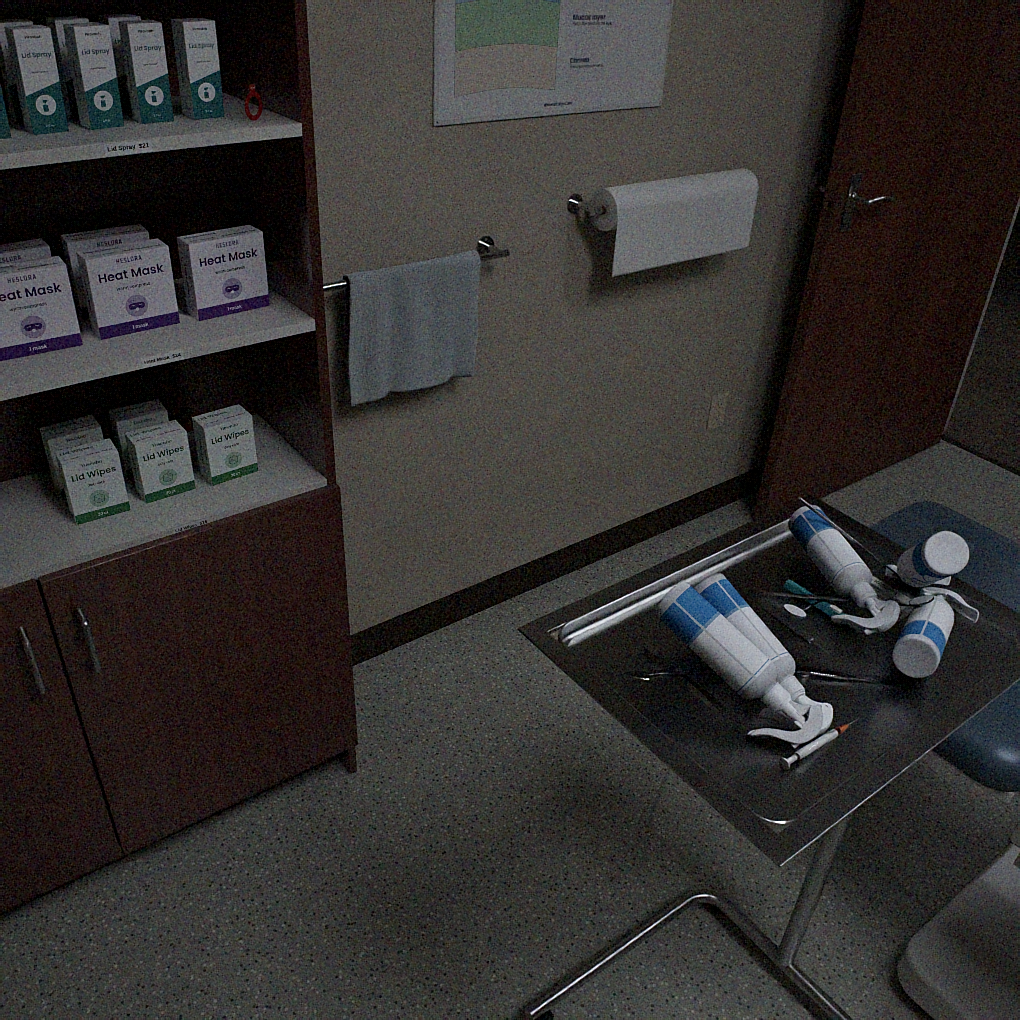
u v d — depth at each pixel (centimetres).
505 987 161.3
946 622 95.9
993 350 422.4
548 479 240.3
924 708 91.6
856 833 192.1
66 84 122.6
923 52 225.8
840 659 97.3
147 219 147.9
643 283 227.1
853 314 262.8
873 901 178.4
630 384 242.2
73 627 139.9
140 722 156.3
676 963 166.3
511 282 201.9
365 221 173.5
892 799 200.0
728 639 86.9
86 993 156.2
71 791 154.2
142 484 147.7
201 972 160.8
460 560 234.6
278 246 145.7
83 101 117.6
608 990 161.5
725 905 169.8
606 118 196.1
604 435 245.6
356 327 174.3
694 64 203.6
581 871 182.1
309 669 174.8
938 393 320.7
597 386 234.8
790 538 116.1
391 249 179.8
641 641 98.5
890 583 109.0
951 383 323.4
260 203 146.5
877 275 260.8
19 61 110.5
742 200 216.5
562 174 196.2
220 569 151.6
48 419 153.4
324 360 147.0
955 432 350.0
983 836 192.3
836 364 269.9
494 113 178.3
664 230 205.6
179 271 155.2
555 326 216.1
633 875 181.7
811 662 96.7
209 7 138.3
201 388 167.9
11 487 152.1
